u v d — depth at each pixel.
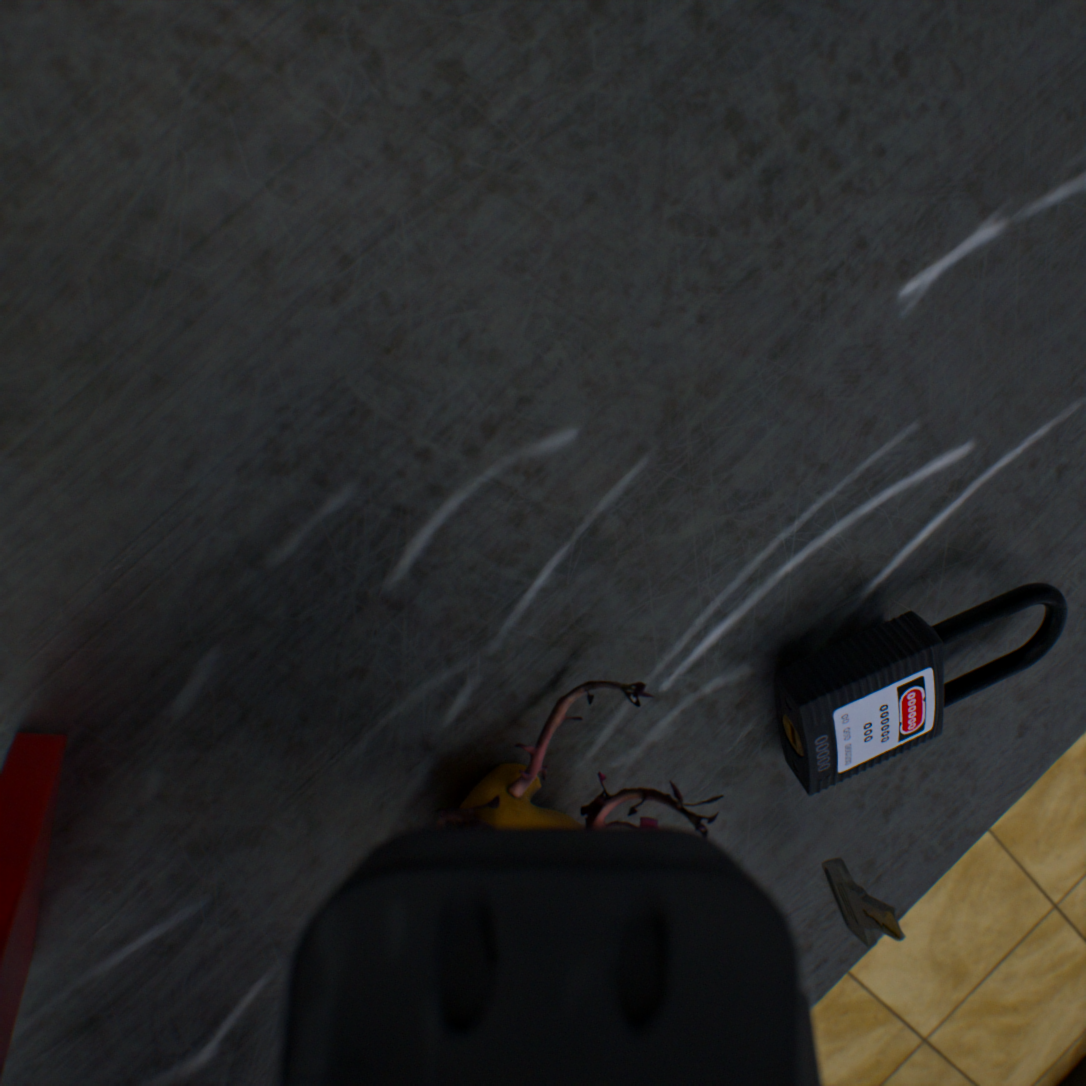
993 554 0.311
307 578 0.237
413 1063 0.094
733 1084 0.097
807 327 0.266
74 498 0.214
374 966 0.095
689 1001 0.098
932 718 0.294
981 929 1.704
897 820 0.328
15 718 0.223
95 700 0.228
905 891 0.338
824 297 0.265
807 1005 0.132
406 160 0.219
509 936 0.097
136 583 0.224
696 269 0.250
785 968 0.100
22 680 0.221
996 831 1.649
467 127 0.222
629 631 0.272
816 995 0.337
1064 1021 1.858
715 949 0.099
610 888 0.099
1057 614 0.305
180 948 0.251
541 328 0.240
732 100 0.241
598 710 0.276
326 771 0.252
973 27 0.259
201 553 0.227
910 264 0.272
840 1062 1.670
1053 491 0.312
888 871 0.333
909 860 0.335
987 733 0.331
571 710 0.273
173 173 0.204
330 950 0.094
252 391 0.221
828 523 0.286
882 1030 1.685
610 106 0.232
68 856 0.235
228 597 0.232
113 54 0.195
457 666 0.257
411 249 0.225
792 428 0.273
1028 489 0.308
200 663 0.234
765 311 0.260
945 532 0.302
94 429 0.212
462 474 0.243
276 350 0.221
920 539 0.299
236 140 0.207
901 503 0.293
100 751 0.231
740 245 0.253
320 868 0.259
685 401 0.259
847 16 0.246
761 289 0.258
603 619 0.268
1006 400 0.296
